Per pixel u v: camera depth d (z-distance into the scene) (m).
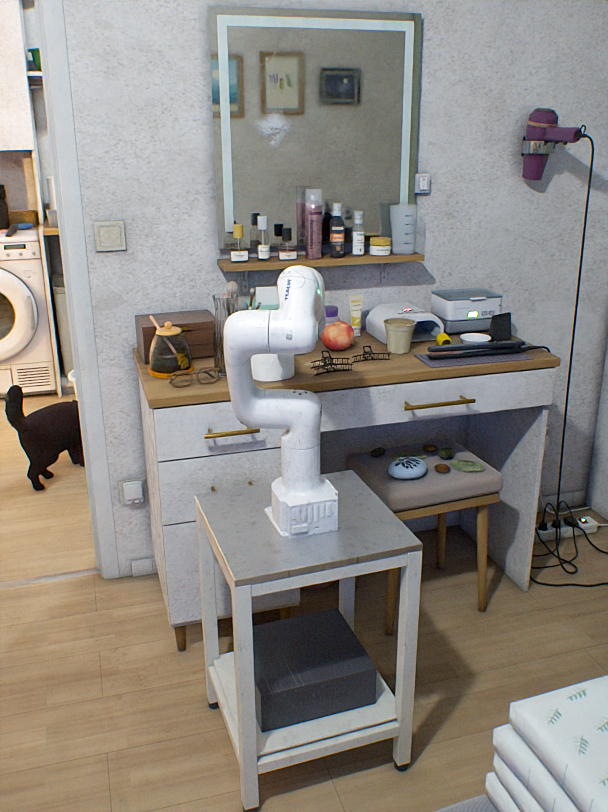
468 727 1.843
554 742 0.936
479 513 2.174
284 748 1.596
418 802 1.638
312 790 1.670
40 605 2.319
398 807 1.626
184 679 2.009
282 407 1.504
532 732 0.964
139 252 2.149
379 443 2.578
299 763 1.741
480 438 2.547
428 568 2.505
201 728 1.844
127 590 2.394
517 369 2.078
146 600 2.343
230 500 1.699
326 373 1.984
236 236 2.126
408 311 2.265
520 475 2.327
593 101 2.395
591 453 2.858
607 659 2.072
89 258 2.116
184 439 1.869
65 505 2.928
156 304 2.211
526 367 2.084
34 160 3.894
